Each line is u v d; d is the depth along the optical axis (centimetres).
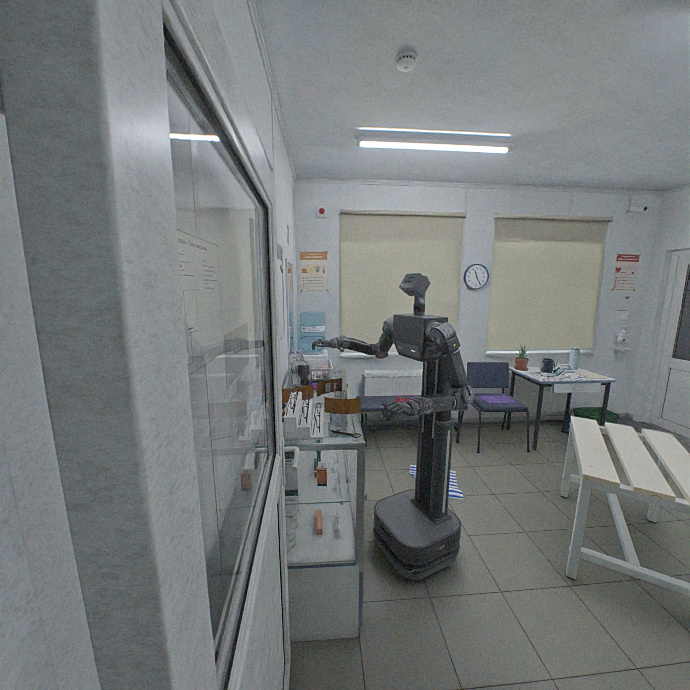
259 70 141.4
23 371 29.0
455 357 149.8
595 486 163.4
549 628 149.5
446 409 141.7
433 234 341.9
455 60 152.7
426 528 181.8
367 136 232.7
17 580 17.4
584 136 227.6
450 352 149.0
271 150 175.3
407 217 337.0
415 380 357.7
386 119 208.6
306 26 132.9
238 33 105.2
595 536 206.1
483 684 127.9
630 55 146.1
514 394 369.5
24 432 29.0
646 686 125.7
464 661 136.3
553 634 146.7
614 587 169.9
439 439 179.1
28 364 29.5
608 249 359.9
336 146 249.7
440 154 263.4
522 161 275.6
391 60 153.3
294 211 320.4
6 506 16.9
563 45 141.4
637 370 385.1
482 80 167.5
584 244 355.6
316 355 318.5
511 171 299.9
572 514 226.8
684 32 131.3
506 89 174.8
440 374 174.9
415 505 201.3
